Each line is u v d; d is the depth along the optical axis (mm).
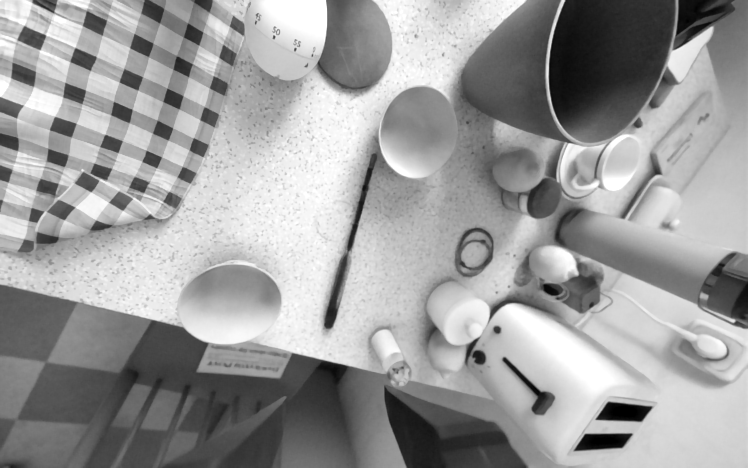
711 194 596
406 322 455
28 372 932
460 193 411
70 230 248
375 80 311
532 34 217
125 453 511
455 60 343
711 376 492
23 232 250
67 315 920
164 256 298
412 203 387
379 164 351
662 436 506
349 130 325
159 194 277
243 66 269
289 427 1001
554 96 331
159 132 262
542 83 215
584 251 474
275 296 320
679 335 544
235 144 288
